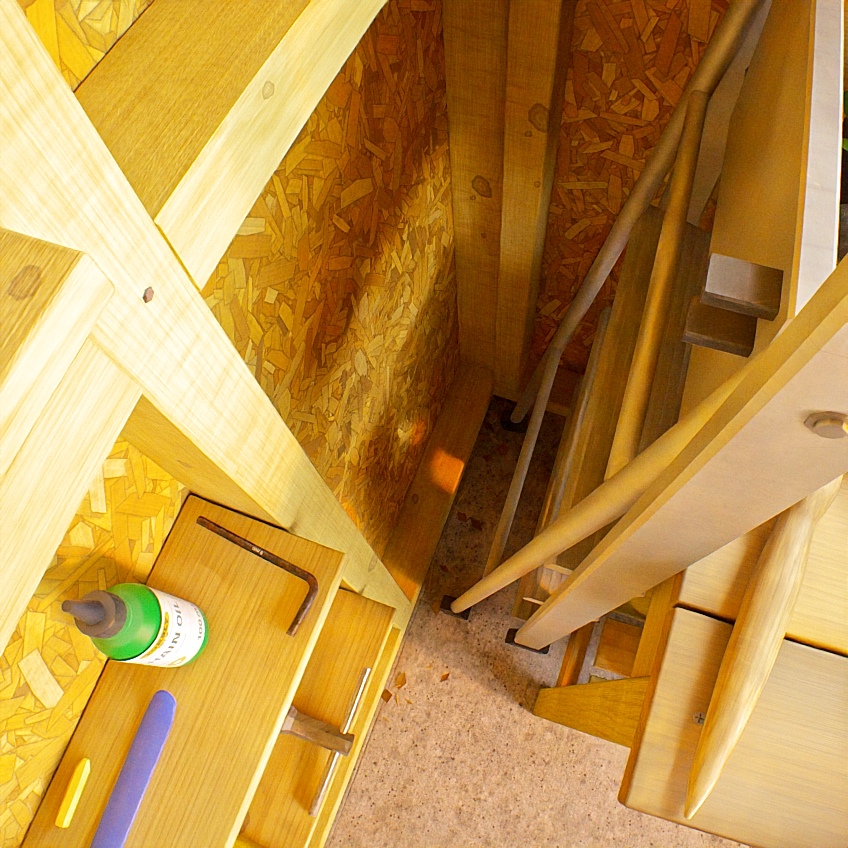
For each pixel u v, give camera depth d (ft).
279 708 1.328
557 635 2.737
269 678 1.354
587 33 2.225
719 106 1.891
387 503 3.602
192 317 0.901
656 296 1.497
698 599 1.252
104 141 0.831
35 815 1.241
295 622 1.388
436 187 2.733
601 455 1.958
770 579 1.182
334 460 2.519
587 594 1.735
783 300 0.810
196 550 1.472
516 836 3.369
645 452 1.090
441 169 2.722
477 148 2.674
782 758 1.124
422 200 2.606
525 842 3.355
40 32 0.795
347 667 2.264
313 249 1.806
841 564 1.271
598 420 1.994
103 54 0.909
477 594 2.857
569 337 3.156
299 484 1.493
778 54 1.239
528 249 2.987
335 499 1.788
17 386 0.448
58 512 0.740
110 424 0.793
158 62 0.894
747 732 1.146
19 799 1.179
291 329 1.825
